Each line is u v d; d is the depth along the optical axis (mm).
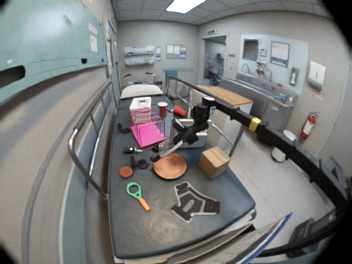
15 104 127
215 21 2252
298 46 641
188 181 488
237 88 1830
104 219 528
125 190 445
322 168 79
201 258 163
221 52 6980
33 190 145
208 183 470
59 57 291
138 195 429
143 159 592
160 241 267
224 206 363
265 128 261
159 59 3513
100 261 232
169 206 389
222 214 335
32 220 88
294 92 1052
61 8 172
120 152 645
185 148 676
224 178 482
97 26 731
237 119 354
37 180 176
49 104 300
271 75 1407
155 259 245
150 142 698
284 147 207
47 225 130
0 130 73
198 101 1692
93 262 190
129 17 2273
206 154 492
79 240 207
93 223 390
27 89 172
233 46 2103
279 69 1221
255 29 1315
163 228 311
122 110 1141
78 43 440
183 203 392
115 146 688
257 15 1061
